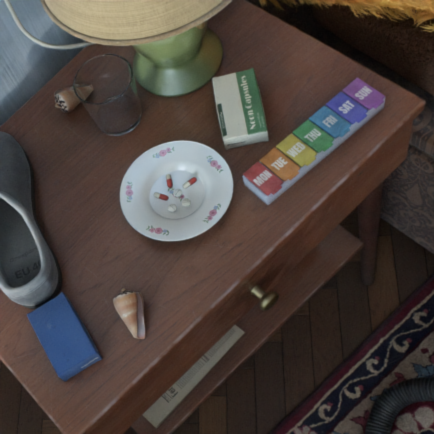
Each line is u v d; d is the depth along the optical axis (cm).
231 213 87.5
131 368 83.7
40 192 98.3
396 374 126.9
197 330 86.3
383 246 137.4
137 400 88.5
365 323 132.7
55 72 114.5
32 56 109.1
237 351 118.6
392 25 98.2
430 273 132.5
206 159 89.8
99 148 98.0
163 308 85.4
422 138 104.0
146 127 96.8
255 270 84.6
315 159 84.1
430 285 131.0
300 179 86.3
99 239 92.2
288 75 92.7
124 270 89.2
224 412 134.8
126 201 91.1
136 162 92.9
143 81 98.5
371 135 85.5
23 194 93.8
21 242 94.4
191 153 90.8
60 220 95.4
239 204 87.6
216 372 118.3
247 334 119.2
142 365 83.4
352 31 104.9
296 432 128.4
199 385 118.4
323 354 133.0
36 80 113.0
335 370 130.6
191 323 83.5
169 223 88.0
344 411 127.3
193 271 86.1
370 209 107.2
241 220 86.7
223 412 134.8
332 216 91.2
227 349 118.8
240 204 87.6
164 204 90.3
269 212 85.9
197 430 135.1
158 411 118.1
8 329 91.3
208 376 118.5
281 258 89.0
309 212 84.3
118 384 83.5
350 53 111.5
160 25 75.4
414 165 111.4
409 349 127.8
